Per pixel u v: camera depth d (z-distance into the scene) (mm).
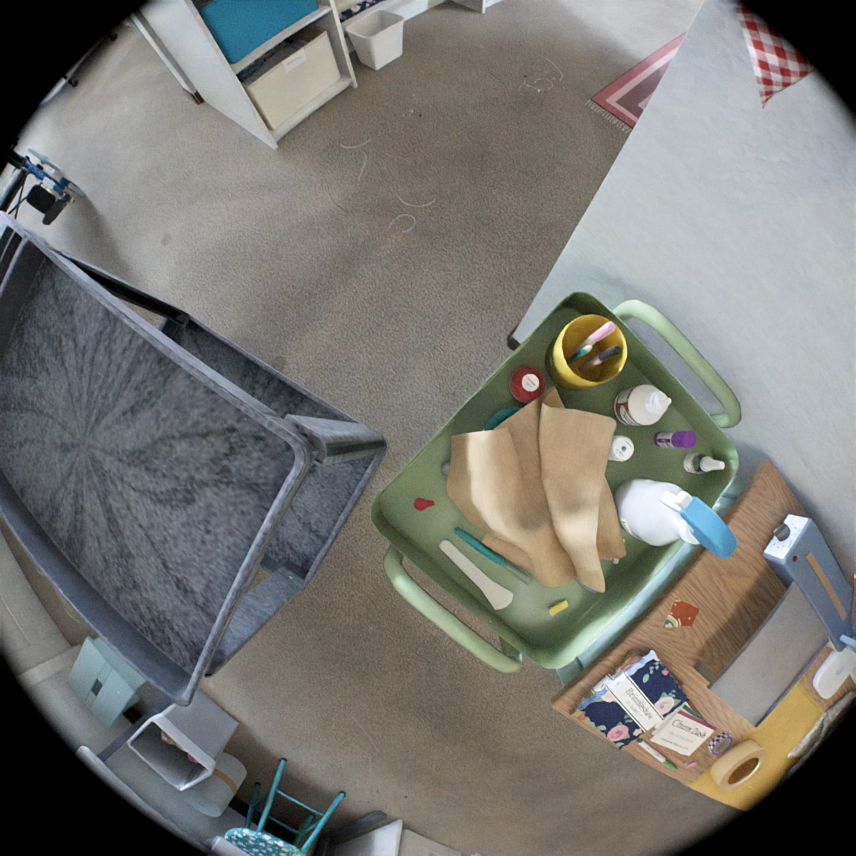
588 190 1350
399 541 563
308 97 1299
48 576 471
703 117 249
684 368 619
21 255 511
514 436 580
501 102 1376
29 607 1201
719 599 536
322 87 1303
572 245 599
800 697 515
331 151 1374
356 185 1364
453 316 1334
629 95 1368
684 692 528
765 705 457
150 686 1281
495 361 1324
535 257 1339
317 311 1342
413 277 1342
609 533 559
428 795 1242
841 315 274
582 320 537
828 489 467
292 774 1254
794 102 166
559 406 565
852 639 428
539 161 1358
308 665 1283
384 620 1289
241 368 1152
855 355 285
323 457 571
